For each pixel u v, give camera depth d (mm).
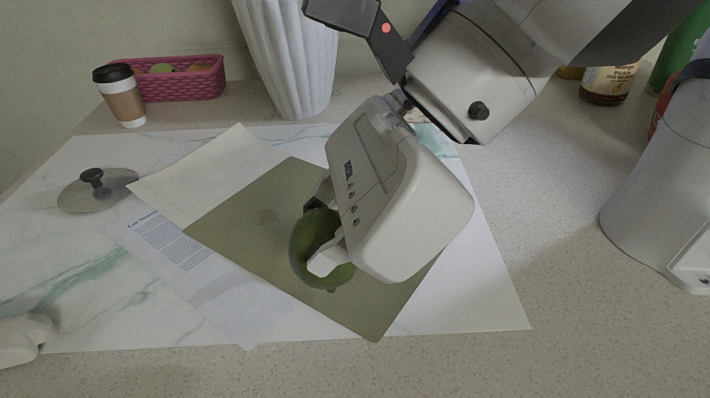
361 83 862
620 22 159
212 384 354
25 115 968
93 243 501
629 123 682
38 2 812
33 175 629
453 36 246
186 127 736
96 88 930
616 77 692
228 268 458
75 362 376
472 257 457
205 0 820
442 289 424
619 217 461
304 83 680
